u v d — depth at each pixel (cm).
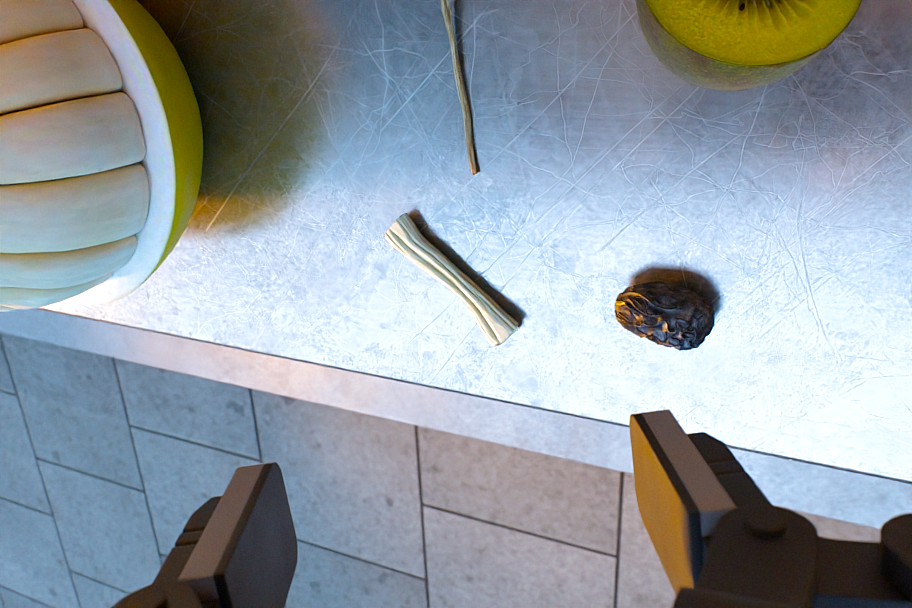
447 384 32.5
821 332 25.2
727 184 24.7
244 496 13.3
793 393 26.3
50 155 25.0
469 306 29.9
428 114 28.3
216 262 35.6
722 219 25.2
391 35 27.7
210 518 12.7
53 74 25.1
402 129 29.0
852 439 26.1
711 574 9.5
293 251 33.4
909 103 21.8
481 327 30.0
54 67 25.1
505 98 26.8
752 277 25.5
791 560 9.5
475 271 29.9
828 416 26.1
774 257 24.9
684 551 11.5
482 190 28.5
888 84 21.9
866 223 23.4
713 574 9.5
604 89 25.3
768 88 23.2
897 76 21.7
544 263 28.5
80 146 25.5
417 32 27.3
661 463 12.3
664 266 26.6
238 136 32.4
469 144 27.8
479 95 27.2
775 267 25.0
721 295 26.1
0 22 24.6
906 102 21.8
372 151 29.9
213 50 31.3
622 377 28.9
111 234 28.2
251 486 13.6
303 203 32.2
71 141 25.3
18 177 24.7
